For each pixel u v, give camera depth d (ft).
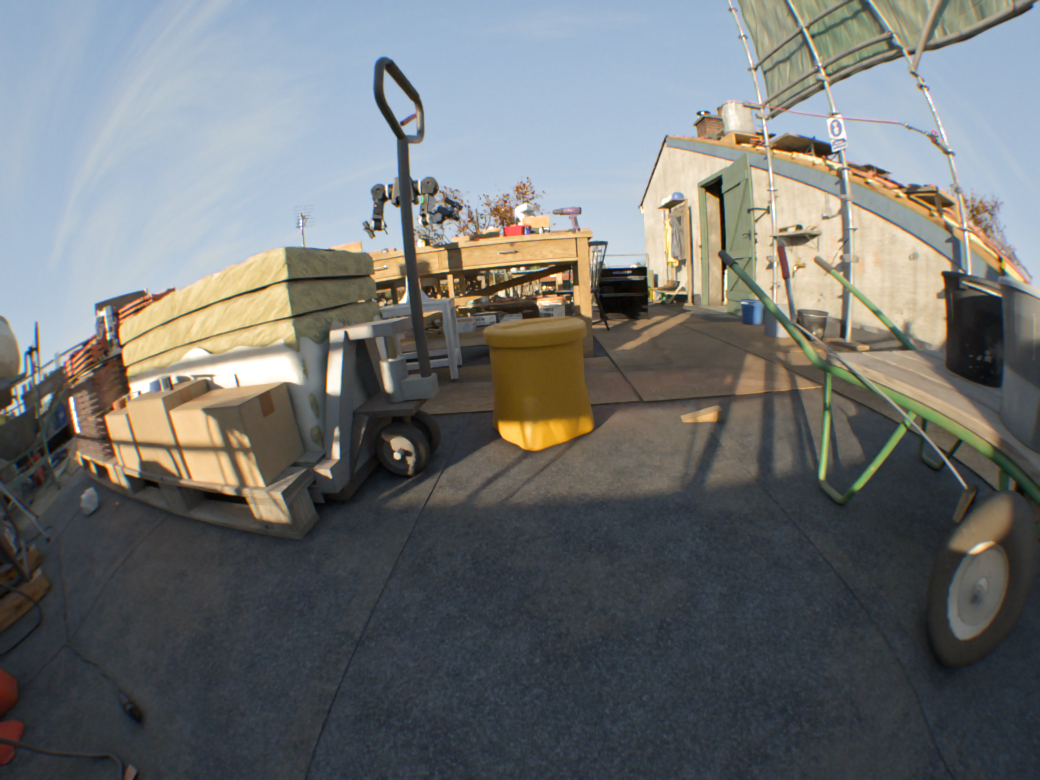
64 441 3.826
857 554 1.809
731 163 12.891
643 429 4.229
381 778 0.831
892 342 6.404
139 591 1.293
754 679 1.244
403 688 1.367
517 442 3.993
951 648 0.556
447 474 3.521
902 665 0.846
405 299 6.703
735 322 12.133
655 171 23.087
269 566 2.122
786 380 5.434
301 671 1.335
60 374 3.492
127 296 8.878
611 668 1.483
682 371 6.394
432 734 1.130
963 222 3.039
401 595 2.007
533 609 1.906
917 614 1.105
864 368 2.025
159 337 2.706
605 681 1.413
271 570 2.085
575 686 1.402
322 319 3.152
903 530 1.829
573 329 3.707
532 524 2.701
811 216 8.802
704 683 1.303
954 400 1.268
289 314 2.686
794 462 3.101
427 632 1.738
